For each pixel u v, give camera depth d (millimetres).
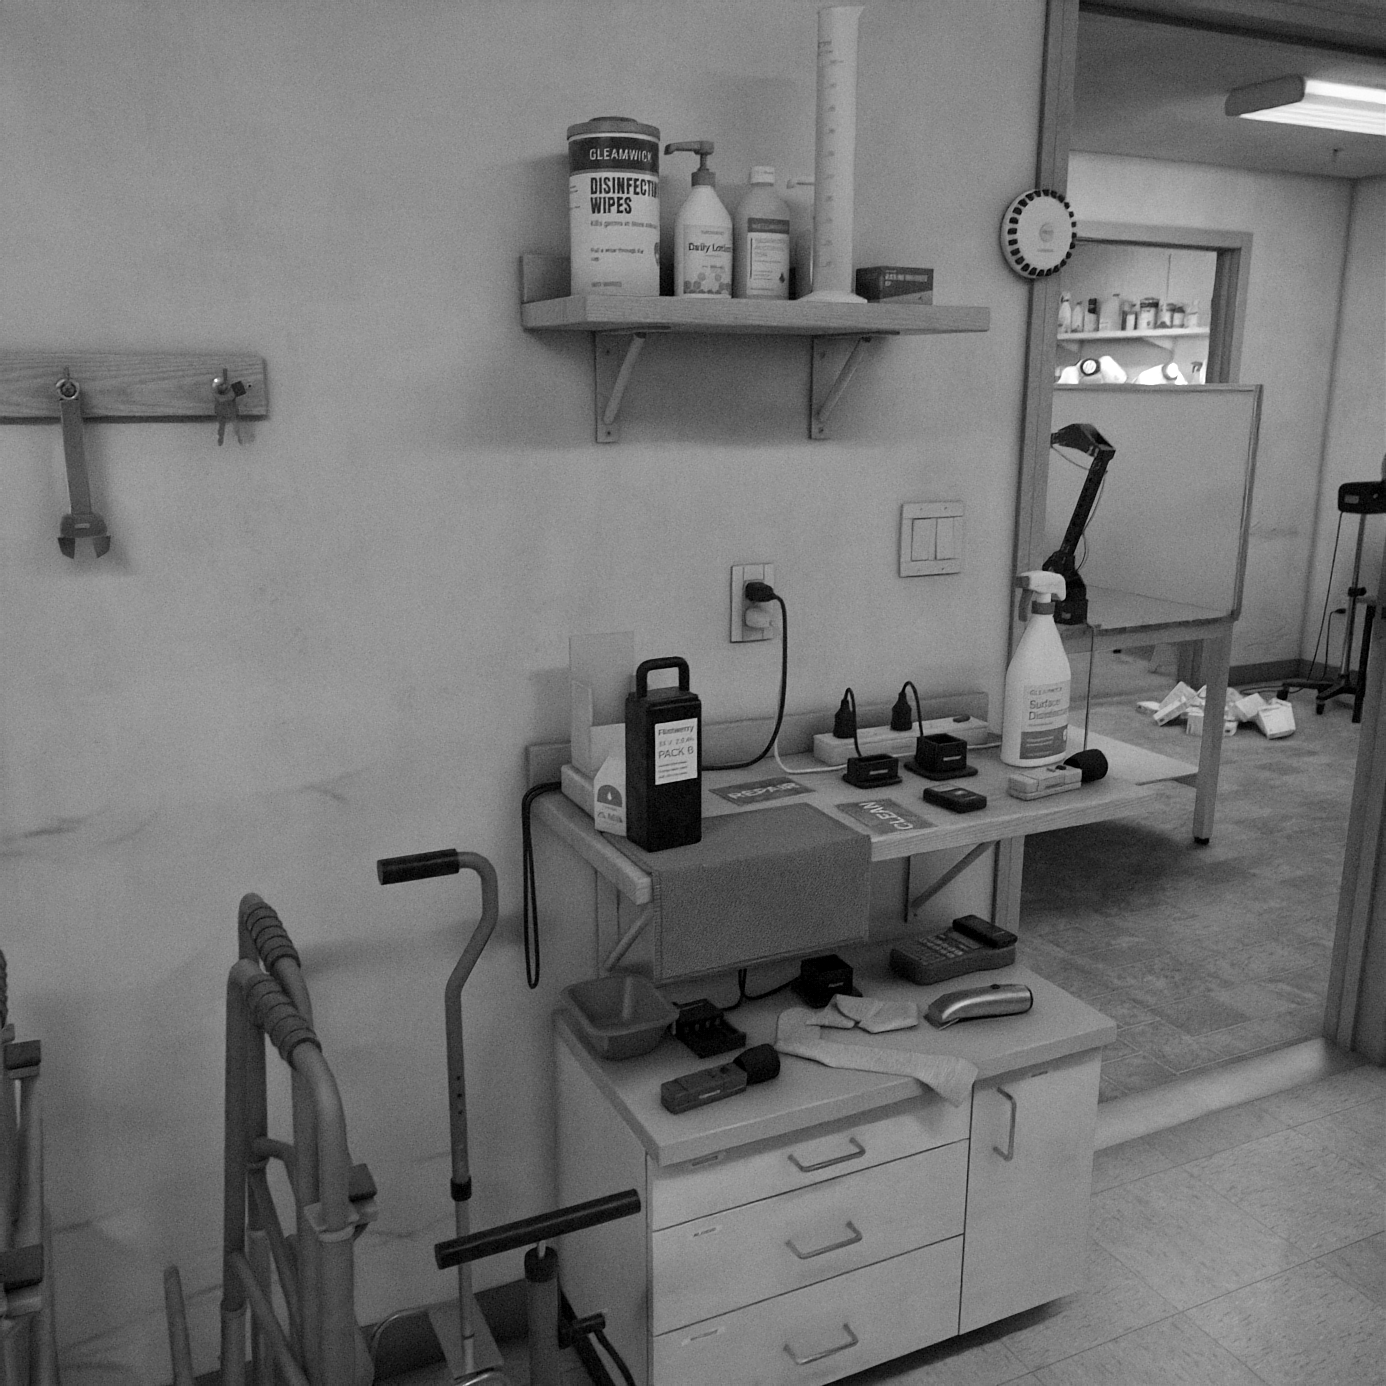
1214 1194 2420
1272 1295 2153
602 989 1917
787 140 1825
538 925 1917
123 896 1653
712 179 1684
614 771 1653
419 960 1847
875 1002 1945
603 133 1569
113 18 1448
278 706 1686
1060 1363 2002
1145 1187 2440
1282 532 6395
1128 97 4377
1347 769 5081
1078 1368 1992
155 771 1637
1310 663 6585
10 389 1467
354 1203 1226
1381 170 5863
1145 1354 2021
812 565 1989
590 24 1674
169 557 1591
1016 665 1939
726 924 1573
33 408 1481
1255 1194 2420
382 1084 1863
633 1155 1699
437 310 1667
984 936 2112
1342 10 2194
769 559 1955
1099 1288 2168
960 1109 1857
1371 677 2795
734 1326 1760
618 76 1703
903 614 2082
